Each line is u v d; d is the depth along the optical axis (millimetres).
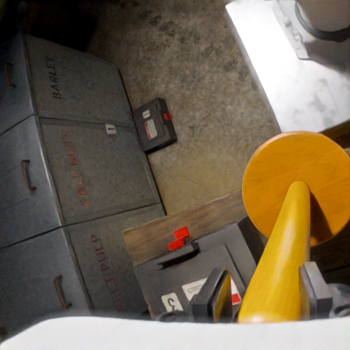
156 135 1536
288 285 108
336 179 349
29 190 1015
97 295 1005
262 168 395
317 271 94
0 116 1083
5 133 1066
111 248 1155
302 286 94
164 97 1603
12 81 1074
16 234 1028
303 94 575
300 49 568
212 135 1466
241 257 447
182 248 478
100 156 1301
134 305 1135
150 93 1652
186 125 1541
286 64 588
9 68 1086
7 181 1052
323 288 79
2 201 1056
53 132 1111
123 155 1447
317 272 93
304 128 579
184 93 1536
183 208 1579
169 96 1586
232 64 1383
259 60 620
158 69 1614
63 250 961
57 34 1655
